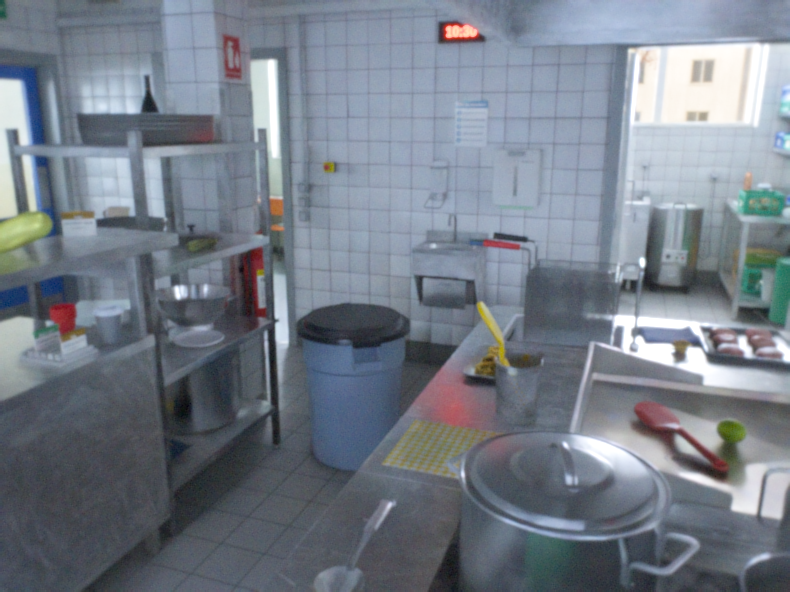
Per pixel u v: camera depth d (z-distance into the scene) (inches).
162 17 124.96
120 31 194.64
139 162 91.42
